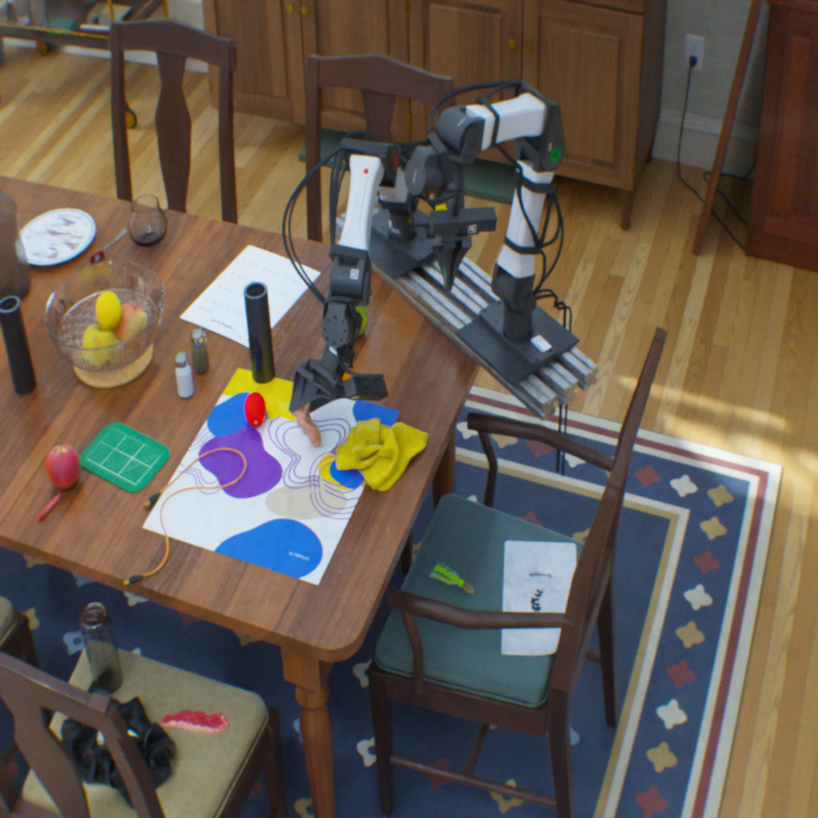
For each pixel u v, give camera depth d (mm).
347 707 3222
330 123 4754
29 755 2229
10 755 2920
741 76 4030
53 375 2874
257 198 4781
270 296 3030
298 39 4615
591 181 4469
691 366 4054
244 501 2585
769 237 4369
